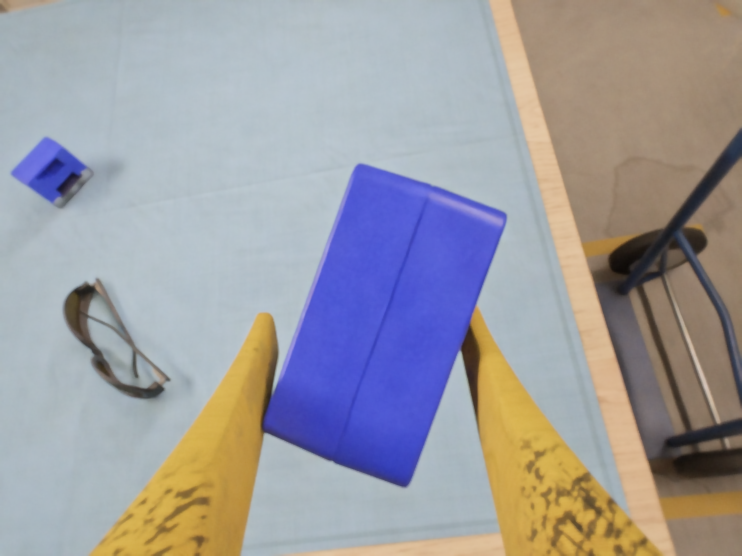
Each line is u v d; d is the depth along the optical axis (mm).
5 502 442
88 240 531
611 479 374
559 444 71
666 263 1117
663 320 1238
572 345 413
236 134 552
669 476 1117
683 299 1249
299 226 496
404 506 389
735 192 1326
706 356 1193
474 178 484
